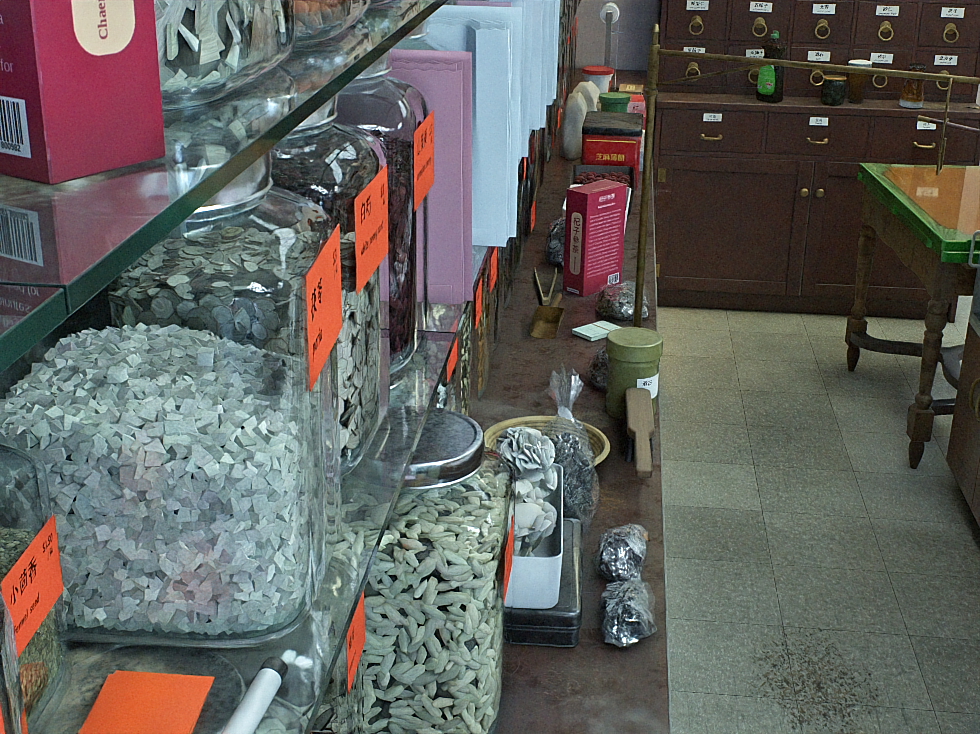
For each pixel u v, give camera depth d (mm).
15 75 490
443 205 1396
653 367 2194
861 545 3663
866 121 5121
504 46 1541
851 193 5237
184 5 627
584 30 5588
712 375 4811
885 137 5135
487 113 1582
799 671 3100
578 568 1669
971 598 3414
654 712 1478
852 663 3134
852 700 2999
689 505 3866
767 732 2886
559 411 1807
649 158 2339
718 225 5342
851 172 5199
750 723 2915
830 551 3629
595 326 2617
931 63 5197
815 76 5260
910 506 3883
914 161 5158
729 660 3138
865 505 3885
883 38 5182
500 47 1542
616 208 2805
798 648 3189
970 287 3873
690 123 5195
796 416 4479
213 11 651
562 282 2905
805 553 3616
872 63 5221
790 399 4615
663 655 1581
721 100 5199
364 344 1088
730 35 5239
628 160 3636
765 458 4170
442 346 1973
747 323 5336
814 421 4443
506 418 2219
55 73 489
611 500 1950
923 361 3983
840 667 3118
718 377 4794
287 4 830
